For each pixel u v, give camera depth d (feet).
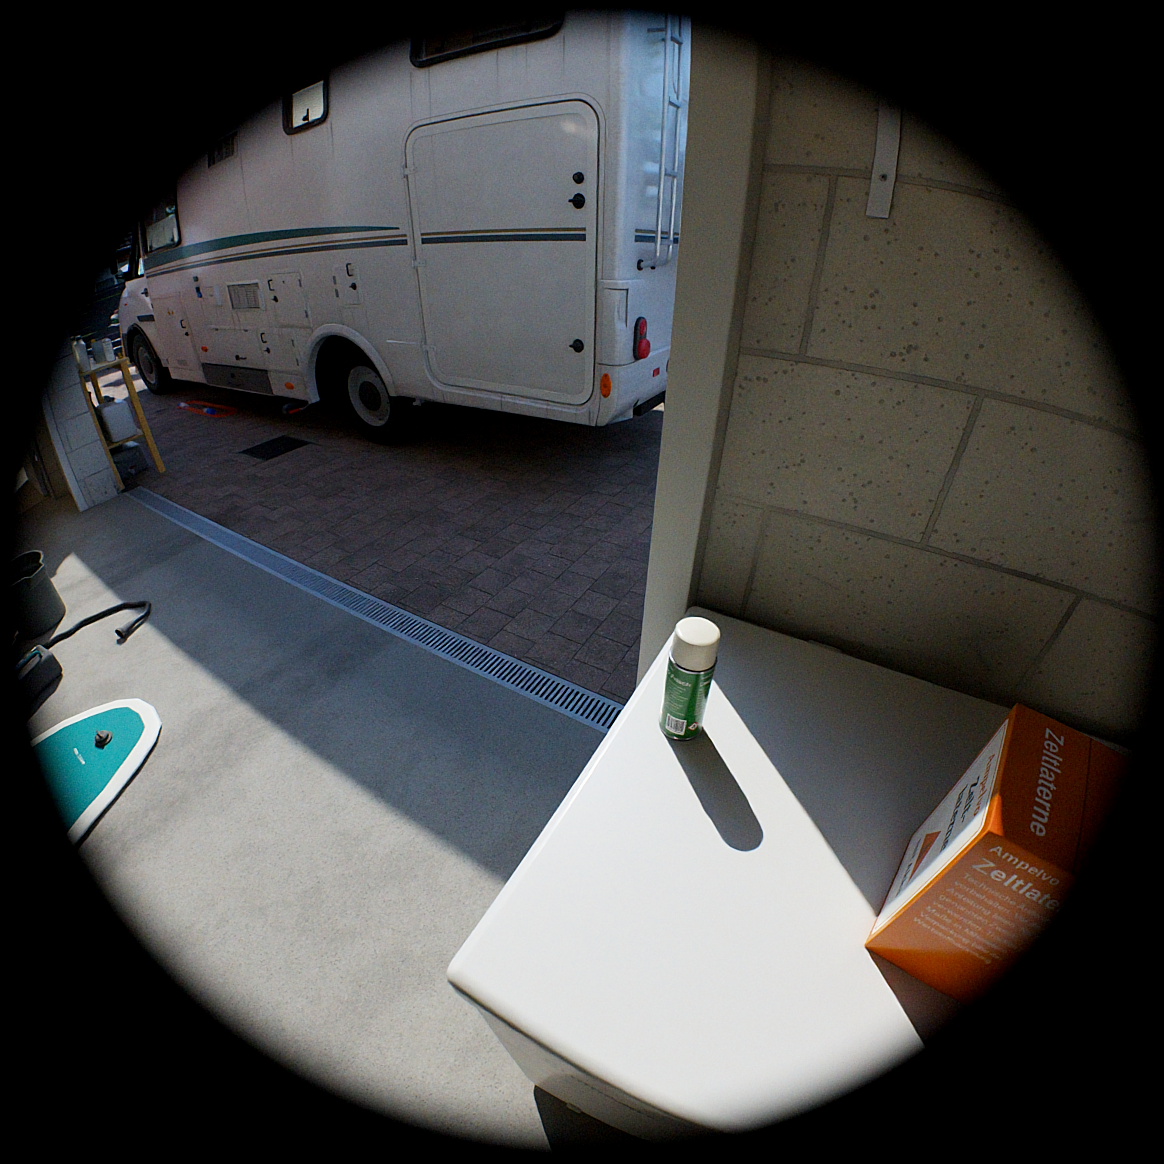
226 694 5.463
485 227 7.336
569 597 7.078
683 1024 1.101
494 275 7.703
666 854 1.471
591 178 6.246
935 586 2.055
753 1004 1.132
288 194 8.771
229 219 9.909
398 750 4.960
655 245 6.879
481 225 7.348
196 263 11.291
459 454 11.469
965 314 1.531
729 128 1.432
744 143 1.438
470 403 9.217
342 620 6.596
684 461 2.140
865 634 2.337
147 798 4.301
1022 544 1.792
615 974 1.200
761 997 1.145
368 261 8.733
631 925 1.303
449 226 7.605
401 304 8.890
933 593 2.075
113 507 9.402
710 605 2.705
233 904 3.612
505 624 6.583
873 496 2.008
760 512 2.295
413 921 3.647
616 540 8.387
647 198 6.766
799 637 2.530
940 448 1.789
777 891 1.372
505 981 1.181
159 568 7.552
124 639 6.141
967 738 1.798
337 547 8.106
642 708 1.935
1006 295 1.434
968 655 2.123
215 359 12.962
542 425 13.207
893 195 1.453
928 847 1.203
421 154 7.137
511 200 6.920
